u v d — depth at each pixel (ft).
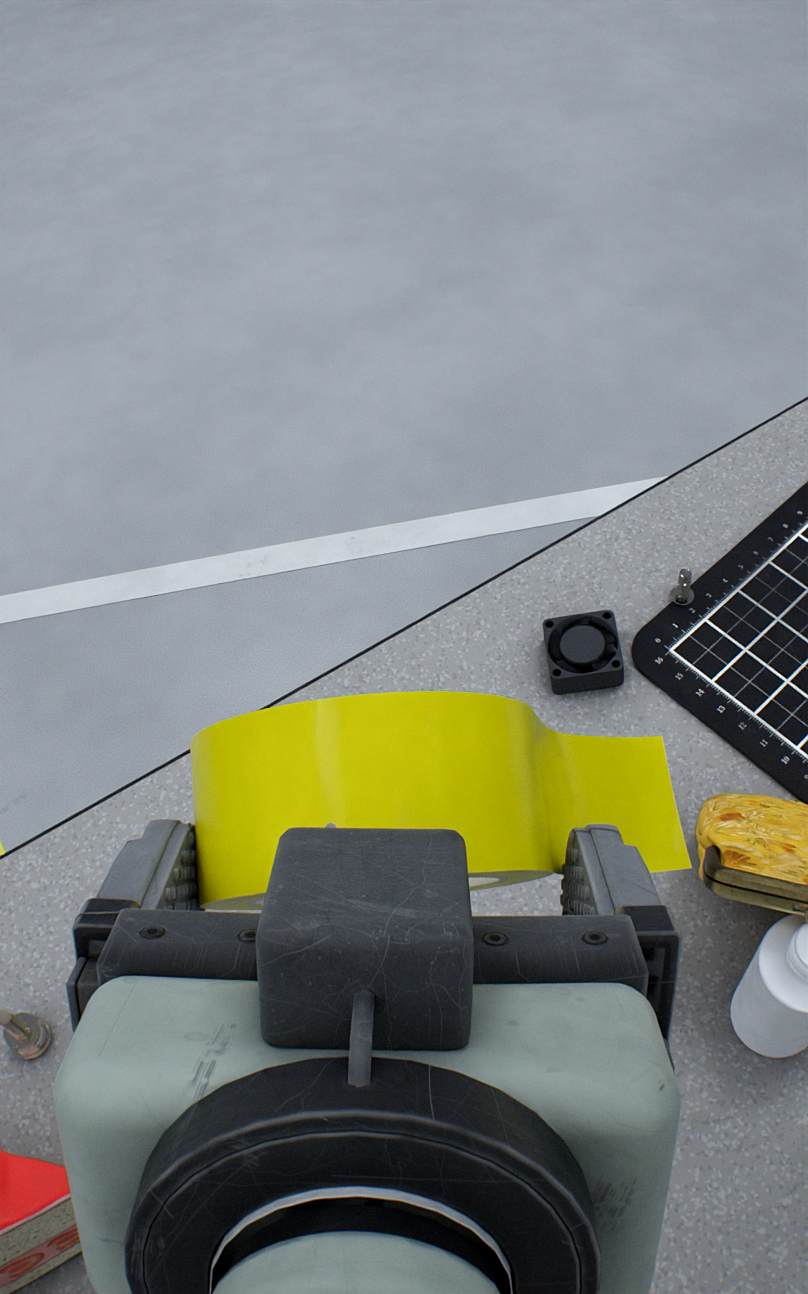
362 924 0.528
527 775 0.823
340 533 5.197
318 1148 0.460
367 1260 0.425
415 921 0.531
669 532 1.906
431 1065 0.496
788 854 1.242
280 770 0.768
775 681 1.696
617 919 0.664
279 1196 0.468
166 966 0.610
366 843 0.608
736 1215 1.244
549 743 0.944
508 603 1.844
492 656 1.783
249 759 0.782
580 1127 0.507
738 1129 1.309
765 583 1.811
